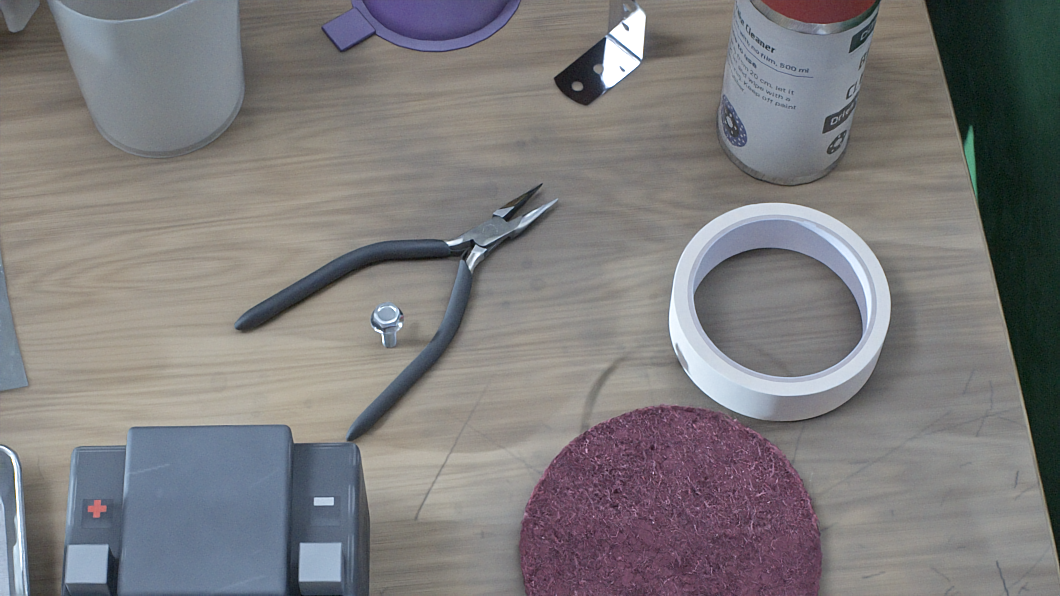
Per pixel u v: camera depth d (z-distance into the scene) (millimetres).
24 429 890
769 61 857
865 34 845
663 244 922
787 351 898
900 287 910
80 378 900
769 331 902
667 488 862
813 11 818
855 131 945
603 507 859
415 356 901
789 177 928
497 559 861
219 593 765
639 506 859
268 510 777
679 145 943
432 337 904
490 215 930
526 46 968
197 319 911
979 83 1165
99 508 796
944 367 893
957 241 920
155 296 916
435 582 857
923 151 940
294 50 970
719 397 883
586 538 853
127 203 937
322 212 932
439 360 900
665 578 846
